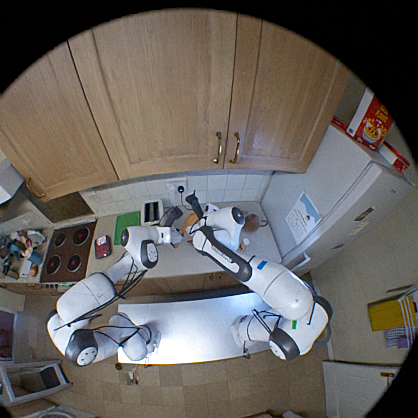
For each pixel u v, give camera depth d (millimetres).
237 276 404
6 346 1278
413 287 408
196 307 1009
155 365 1448
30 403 762
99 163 539
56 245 1153
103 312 1735
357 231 634
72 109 315
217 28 157
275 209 1054
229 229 538
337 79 202
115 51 193
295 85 285
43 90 213
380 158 300
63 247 1147
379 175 266
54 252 1128
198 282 1351
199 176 1033
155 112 401
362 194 362
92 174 578
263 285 367
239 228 526
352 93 338
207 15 121
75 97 283
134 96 338
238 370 1384
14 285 1198
